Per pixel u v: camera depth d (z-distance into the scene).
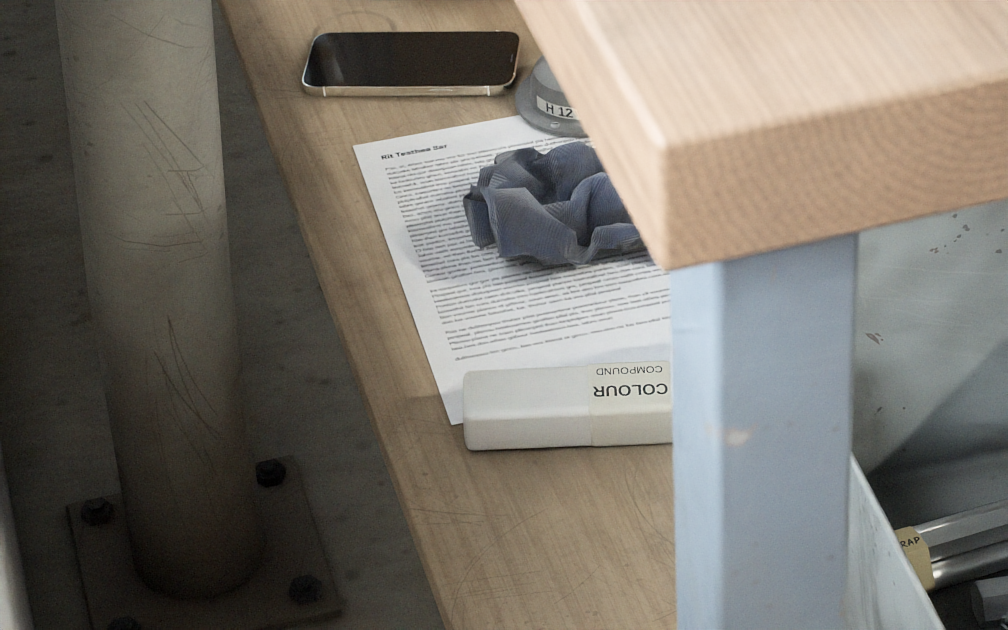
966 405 1.418
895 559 1.117
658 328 1.558
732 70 0.619
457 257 1.624
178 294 1.547
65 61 1.472
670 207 0.609
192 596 1.698
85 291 1.982
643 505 1.438
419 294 1.596
